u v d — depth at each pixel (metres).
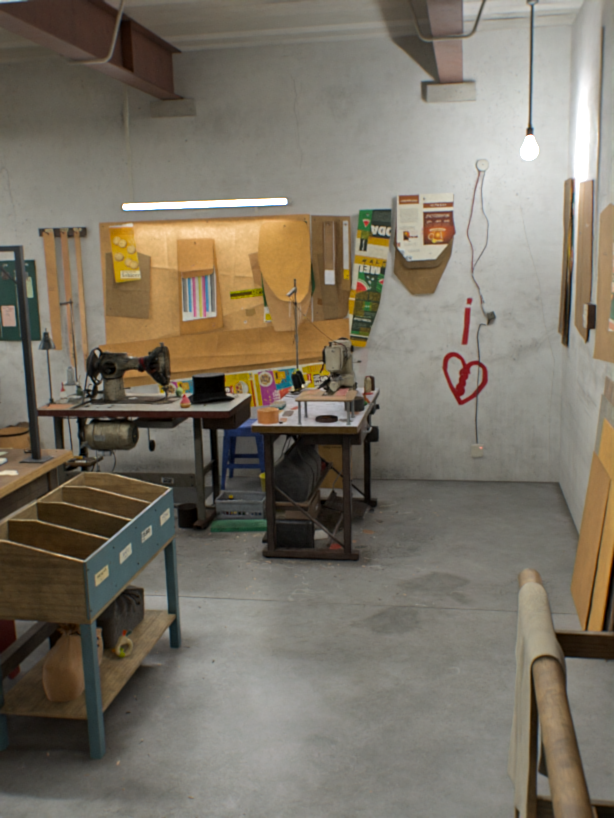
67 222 6.471
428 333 6.173
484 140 5.869
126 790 2.824
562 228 5.889
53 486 3.695
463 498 5.885
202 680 3.524
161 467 6.710
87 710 2.973
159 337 6.507
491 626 3.940
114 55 5.113
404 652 3.715
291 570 4.679
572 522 5.333
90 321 6.586
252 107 6.087
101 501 3.535
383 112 5.945
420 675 3.516
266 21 5.342
